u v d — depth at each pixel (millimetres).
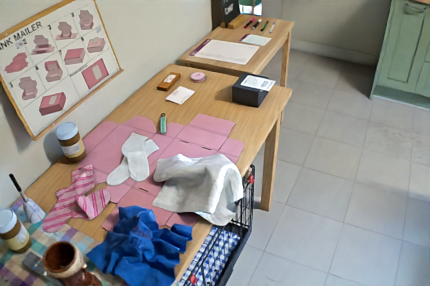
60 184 1062
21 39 889
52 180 1076
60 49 1013
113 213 965
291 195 1963
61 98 1040
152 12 1441
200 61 1643
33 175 1087
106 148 1183
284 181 2048
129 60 1398
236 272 1610
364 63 3088
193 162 1084
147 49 1488
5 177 978
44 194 1030
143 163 1114
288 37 2023
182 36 1719
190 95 1417
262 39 1808
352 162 2139
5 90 868
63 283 648
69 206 985
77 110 1206
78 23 1059
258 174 2102
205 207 897
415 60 2297
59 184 1062
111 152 1166
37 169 1098
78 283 687
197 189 980
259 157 2216
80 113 1225
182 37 1722
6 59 856
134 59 1426
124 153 1155
